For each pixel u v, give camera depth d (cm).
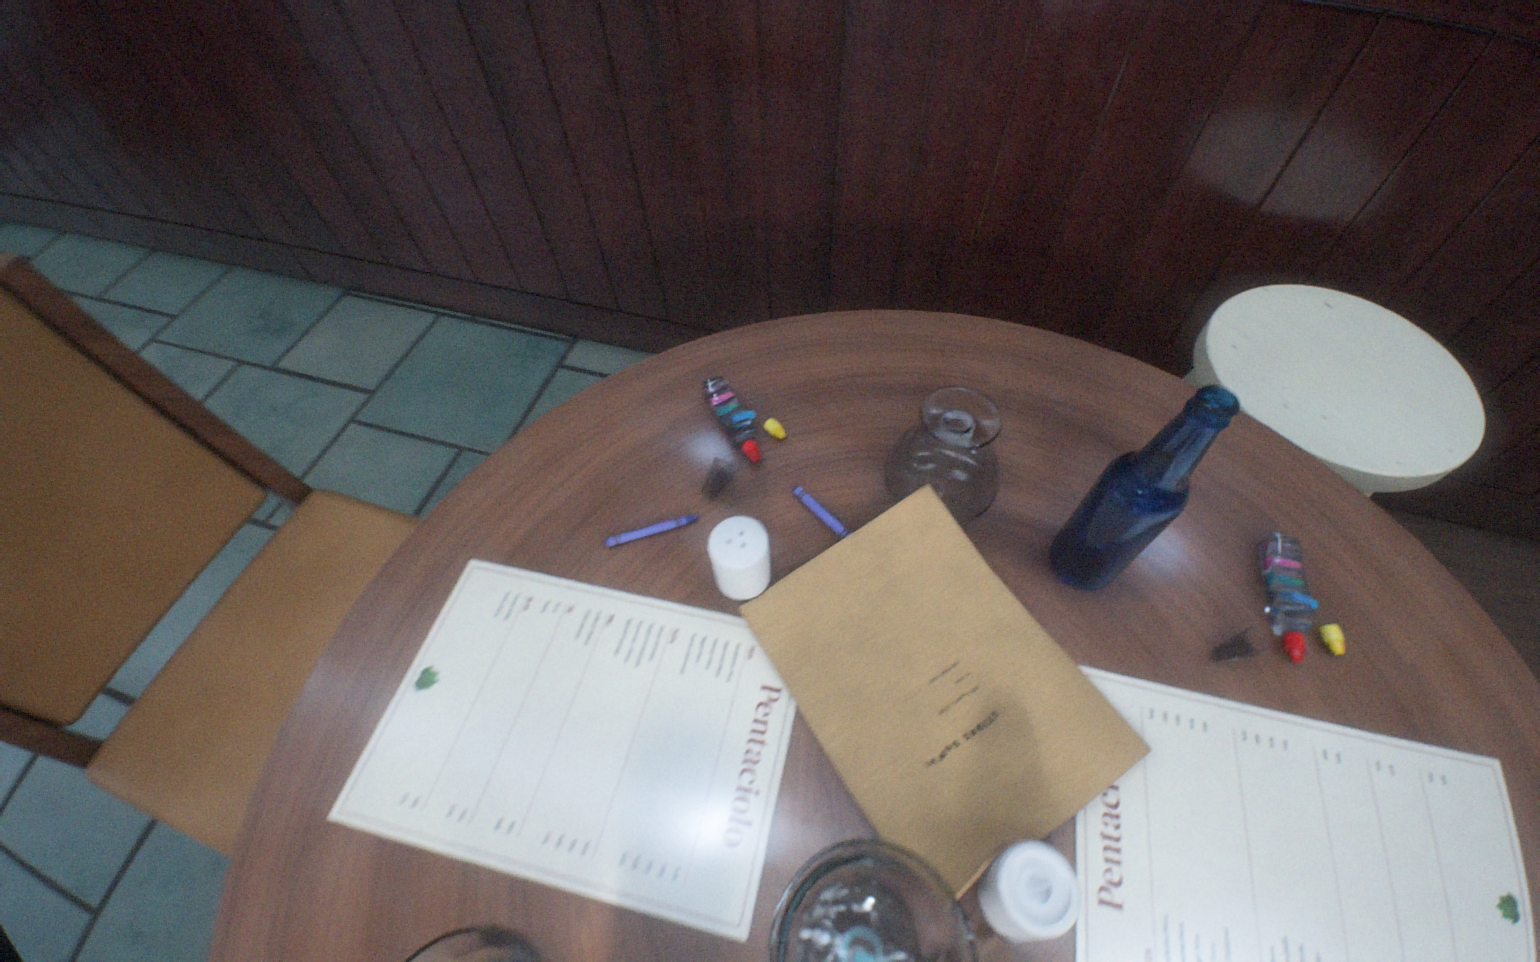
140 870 109.4
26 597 68.9
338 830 48.1
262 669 82.3
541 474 66.0
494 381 172.9
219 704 79.8
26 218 212.9
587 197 140.0
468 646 55.7
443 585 59.2
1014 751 50.3
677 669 54.4
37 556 69.4
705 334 165.1
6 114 170.5
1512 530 142.7
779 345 76.2
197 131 156.8
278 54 131.9
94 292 195.2
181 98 149.2
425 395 170.3
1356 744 50.7
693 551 60.9
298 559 91.1
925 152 111.4
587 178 135.9
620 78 115.9
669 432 69.0
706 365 74.4
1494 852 46.1
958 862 43.7
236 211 178.4
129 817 114.2
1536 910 43.9
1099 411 70.1
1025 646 55.1
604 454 67.4
